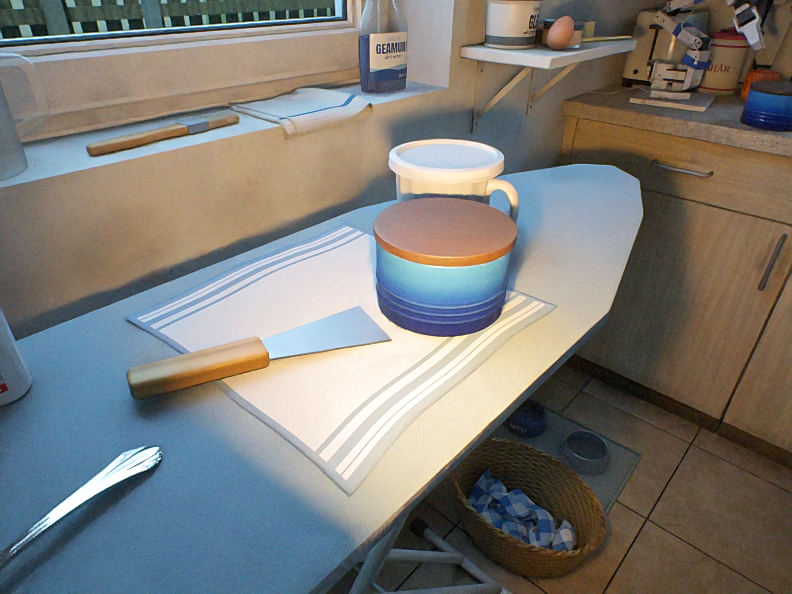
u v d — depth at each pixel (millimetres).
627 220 678
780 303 1255
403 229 452
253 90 894
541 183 790
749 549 1253
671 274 1401
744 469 1455
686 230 1333
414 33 1021
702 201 1283
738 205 1235
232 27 828
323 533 301
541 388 1723
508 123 1223
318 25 932
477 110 1106
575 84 1396
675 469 1453
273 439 360
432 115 1013
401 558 921
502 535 1104
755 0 1162
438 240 435
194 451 350
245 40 831
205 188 718
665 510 1341
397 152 588
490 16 955
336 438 360
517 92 1203
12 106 643
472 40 1018
